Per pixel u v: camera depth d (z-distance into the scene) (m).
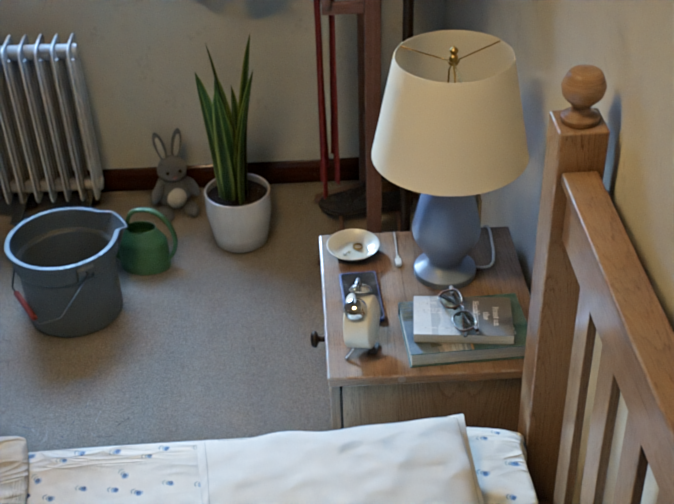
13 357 2.943
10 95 3.132
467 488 1.601
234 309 3.073
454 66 1.883
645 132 1.404
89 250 3.120
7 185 3.341
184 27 3.275
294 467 1.622
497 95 1.827
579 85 1.457
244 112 3.001
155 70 3.356
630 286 1.309
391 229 3.366
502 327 1.938
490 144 1.855
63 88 3.155
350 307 1.888
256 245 3.287
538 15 1.998
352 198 3.353
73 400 2.797
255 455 1.658
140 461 1.798
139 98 3.411
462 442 1.699
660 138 1.347
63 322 2.956
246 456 1.661
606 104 1.576
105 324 3.015
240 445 1.696
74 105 3.419
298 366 2.868
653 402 1.163
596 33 1.614
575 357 1.576
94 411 2.761
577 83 1.458
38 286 2.894
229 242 3.260
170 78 3.374
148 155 3.536
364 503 1.552
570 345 1.719
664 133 1.331
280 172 3.579
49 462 1.801
